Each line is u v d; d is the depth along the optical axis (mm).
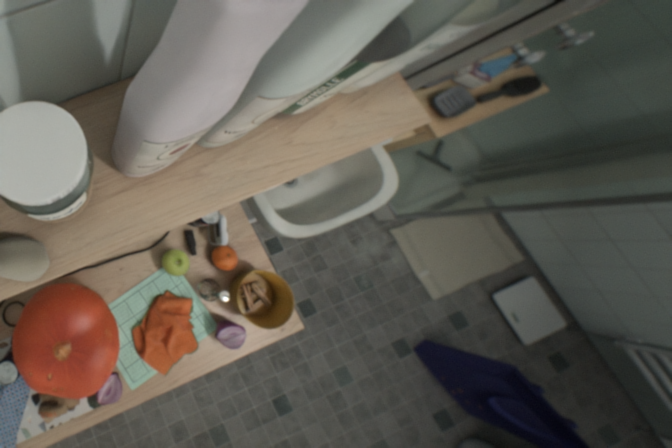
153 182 320
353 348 1564
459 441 1471
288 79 191
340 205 951
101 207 315
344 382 1530
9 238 297
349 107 337
